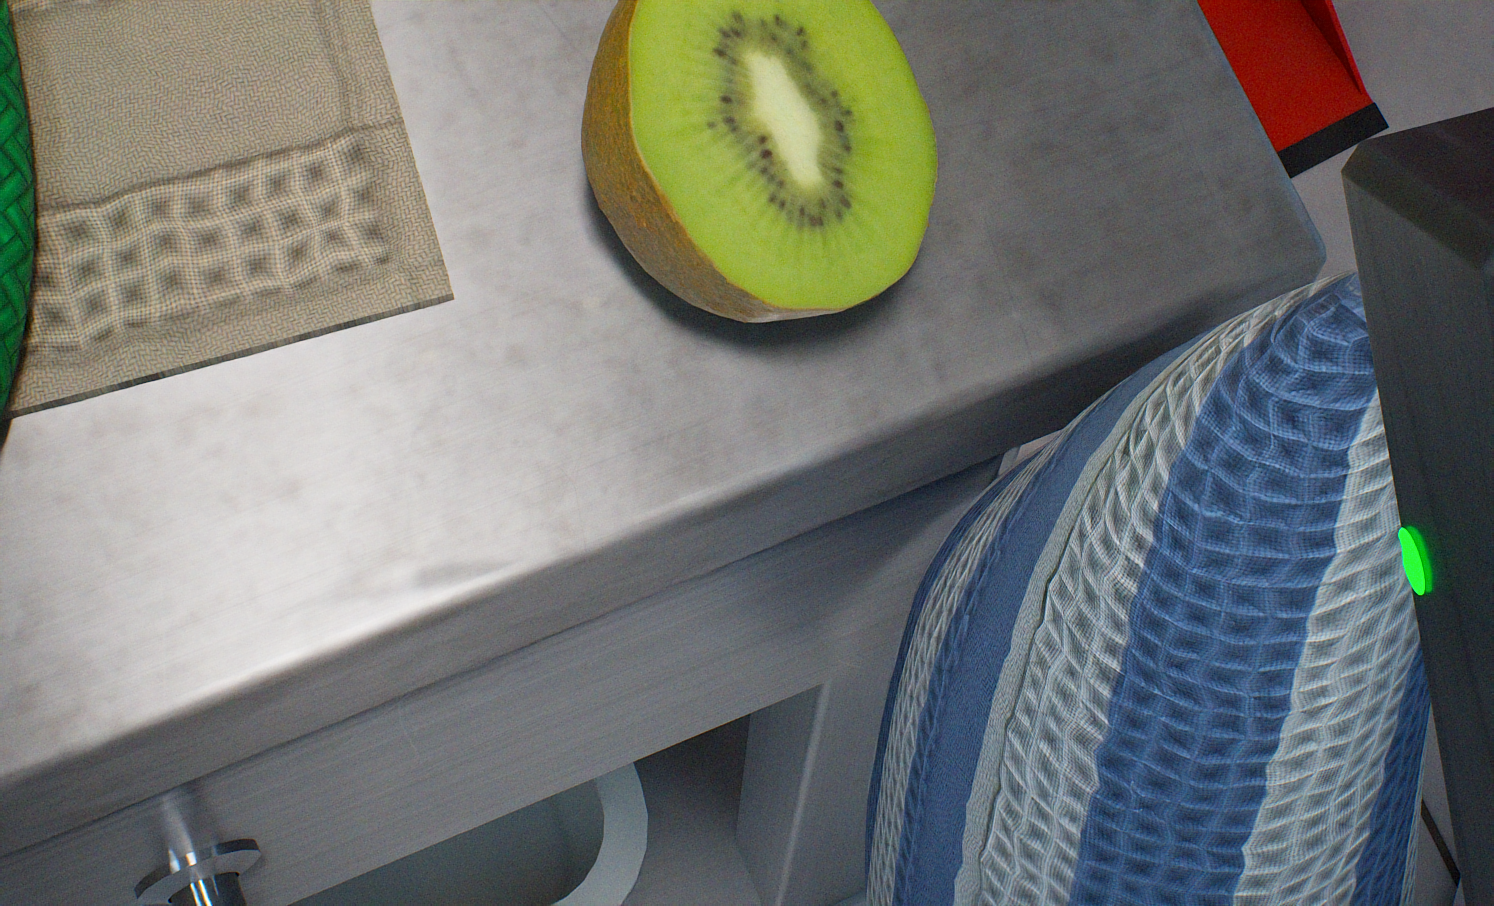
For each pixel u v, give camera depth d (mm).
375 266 468
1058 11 496
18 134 463
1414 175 173
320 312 464
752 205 441
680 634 532
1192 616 389
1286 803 424
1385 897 483
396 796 552
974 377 470
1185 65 493
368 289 466
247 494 456
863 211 452
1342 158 1462
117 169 471
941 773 482
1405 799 465
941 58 491
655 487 460
